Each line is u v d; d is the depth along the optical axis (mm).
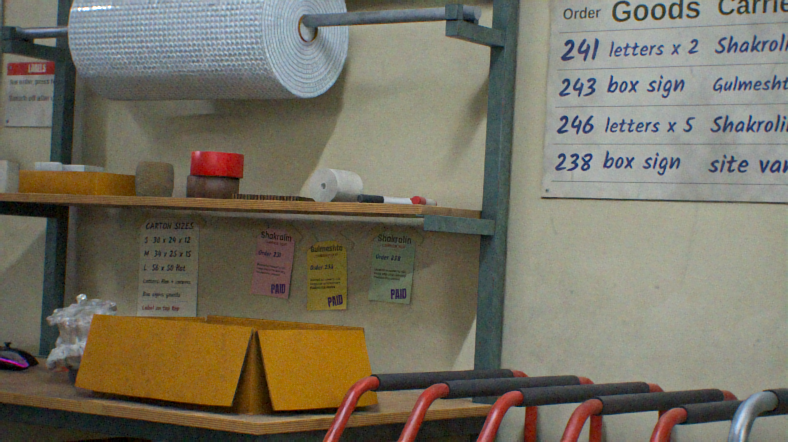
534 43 3195
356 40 3435
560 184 3145
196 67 3293
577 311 3119
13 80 3999
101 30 3402
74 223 3873
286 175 3525
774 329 2901
